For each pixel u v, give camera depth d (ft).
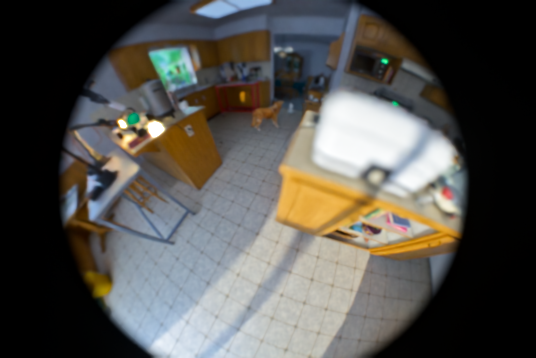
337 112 0.843
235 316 2.225
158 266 2.881
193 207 4.358
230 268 3.074
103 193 1.447
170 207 4.337
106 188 1.506
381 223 1.817
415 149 0.624
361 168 1.089
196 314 2.156
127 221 3.789
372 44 2.378
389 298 1.978
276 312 2.300
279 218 3.177
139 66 3.355
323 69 12.692
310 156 1.626
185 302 2.328
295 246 3.455
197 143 3.932
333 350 1.440
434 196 0.817
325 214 2.008
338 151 1.087
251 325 2.081
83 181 3.051
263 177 5.233
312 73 13.824
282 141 6.969
